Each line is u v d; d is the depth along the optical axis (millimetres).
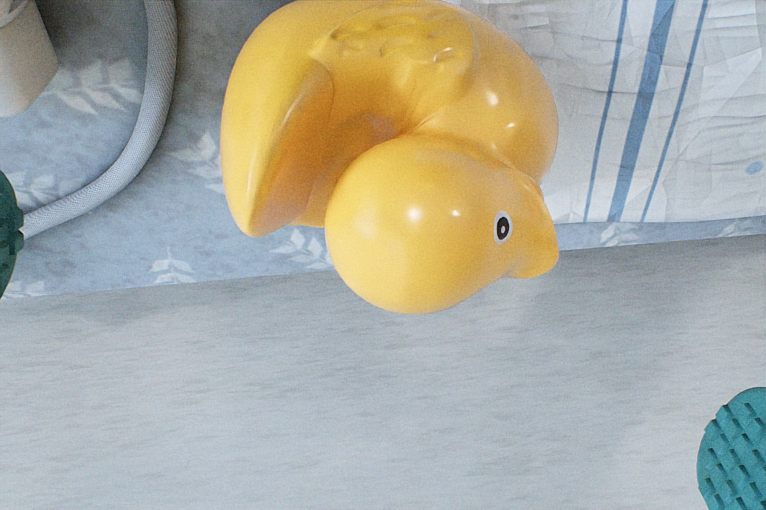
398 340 388
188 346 382
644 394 367
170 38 157
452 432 349
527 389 368
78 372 369
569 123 201
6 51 133
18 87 139
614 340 391
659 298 414
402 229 123
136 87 173
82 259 223
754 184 235
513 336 392
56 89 170
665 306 410
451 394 364
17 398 357
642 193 231
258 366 374
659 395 367
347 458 338
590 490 330
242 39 166
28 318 393
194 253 228
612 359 382
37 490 323
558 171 216
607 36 178
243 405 357
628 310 407
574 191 225
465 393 365
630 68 187
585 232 248
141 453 337
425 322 397
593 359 382
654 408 361
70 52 162
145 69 169
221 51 168
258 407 356
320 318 397
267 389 364
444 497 325
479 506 323
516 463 338
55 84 169
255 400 359
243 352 380
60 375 367
